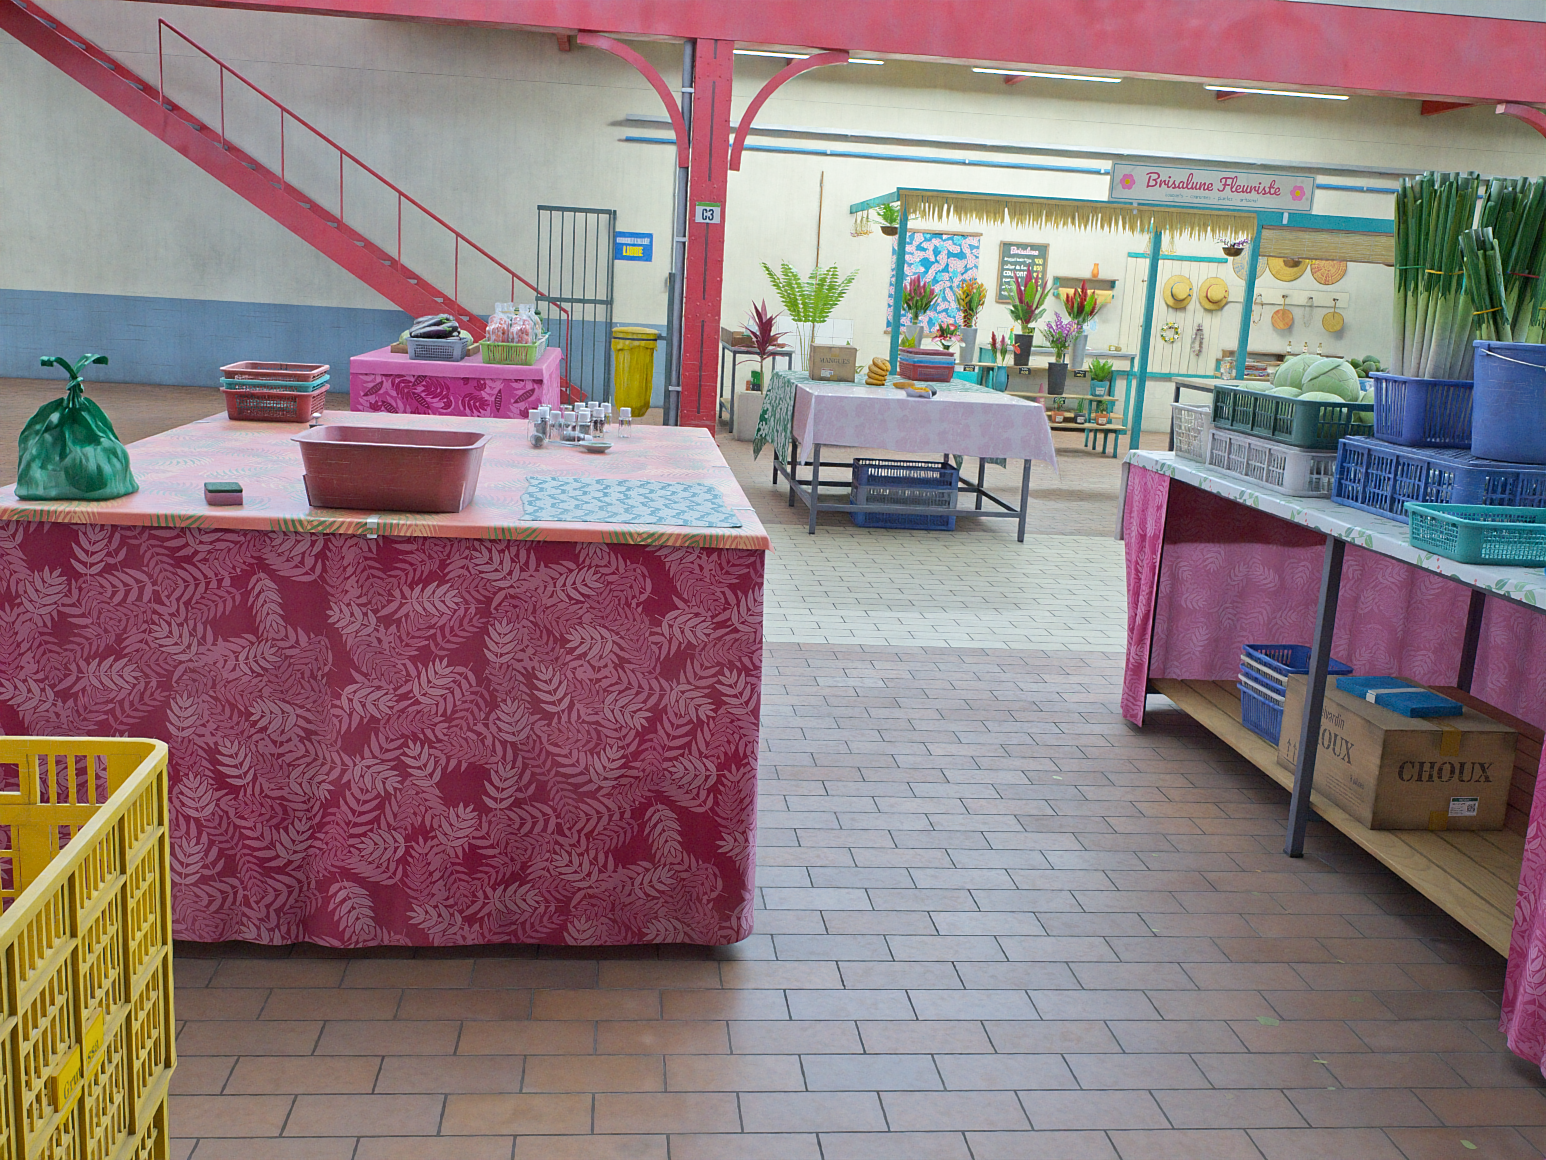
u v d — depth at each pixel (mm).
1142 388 12986
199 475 3125
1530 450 3272
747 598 2811
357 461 2769
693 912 2938
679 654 2829
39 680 2698
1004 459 8977
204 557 2689
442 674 2781
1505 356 3257
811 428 7938
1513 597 2759
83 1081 1254
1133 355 15365
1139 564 4749
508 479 3332
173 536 2676
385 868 2850
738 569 2798
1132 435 13075
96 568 2676
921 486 8474
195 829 2787
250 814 2805
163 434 3786
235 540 2688
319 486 2786
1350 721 3611
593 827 2873
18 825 1492
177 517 2667
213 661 2728
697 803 2888
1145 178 12605
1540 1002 2639
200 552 2688
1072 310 13526
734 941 2955
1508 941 2921
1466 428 3566
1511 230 3460
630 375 12100
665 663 2829
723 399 14564
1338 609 5100
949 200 12463
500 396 7643
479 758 2822
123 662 2713
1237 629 5086
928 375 9603
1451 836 3501
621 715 2835
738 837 2909
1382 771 3481
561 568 2764
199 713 2746
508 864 2878
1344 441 3733
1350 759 3604
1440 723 3532
